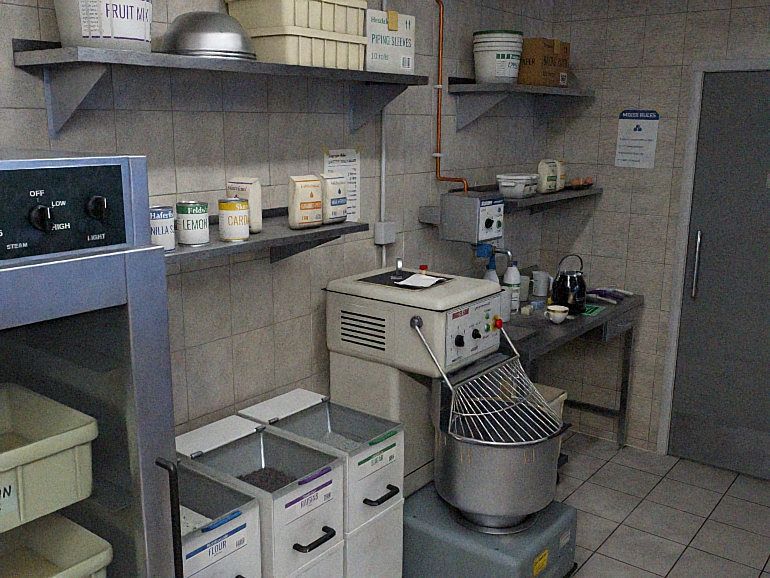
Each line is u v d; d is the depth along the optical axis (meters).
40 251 1.320
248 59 2.161
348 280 2.892
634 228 4.095
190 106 2.367
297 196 2.354
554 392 3.781
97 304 1.375
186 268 2.443
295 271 2.845
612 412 4.233
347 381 2.915
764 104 3.608
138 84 2.212
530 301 3.907
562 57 3.727
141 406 1.482
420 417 2.935
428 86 3.347
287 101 2.690
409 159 3.312
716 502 3.689
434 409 2.705
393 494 2.497
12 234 1.277
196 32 2.073
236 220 2.129
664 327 4.086
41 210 1.288
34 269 1.272
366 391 2.863
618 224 4.146
